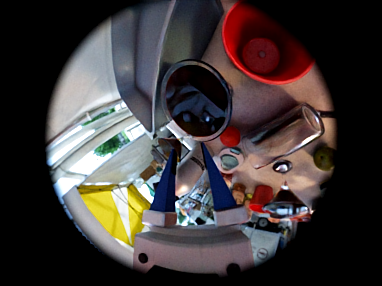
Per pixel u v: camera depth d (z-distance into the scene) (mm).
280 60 64
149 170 2521
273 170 188
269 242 810
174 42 73
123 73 222
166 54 83
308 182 104
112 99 421
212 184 55
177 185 207
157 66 86
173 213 53
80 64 124
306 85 56
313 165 87
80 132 835
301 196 129
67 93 140
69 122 210
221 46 113
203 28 75
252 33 57
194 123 114
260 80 62
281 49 50
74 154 617
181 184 209
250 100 149
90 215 318
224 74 150
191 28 65
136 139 1034
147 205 2563
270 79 57
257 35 58
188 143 393
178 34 65
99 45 135
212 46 121
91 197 672
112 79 331
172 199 62
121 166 1244
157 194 58
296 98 81
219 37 101
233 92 162
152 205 51
